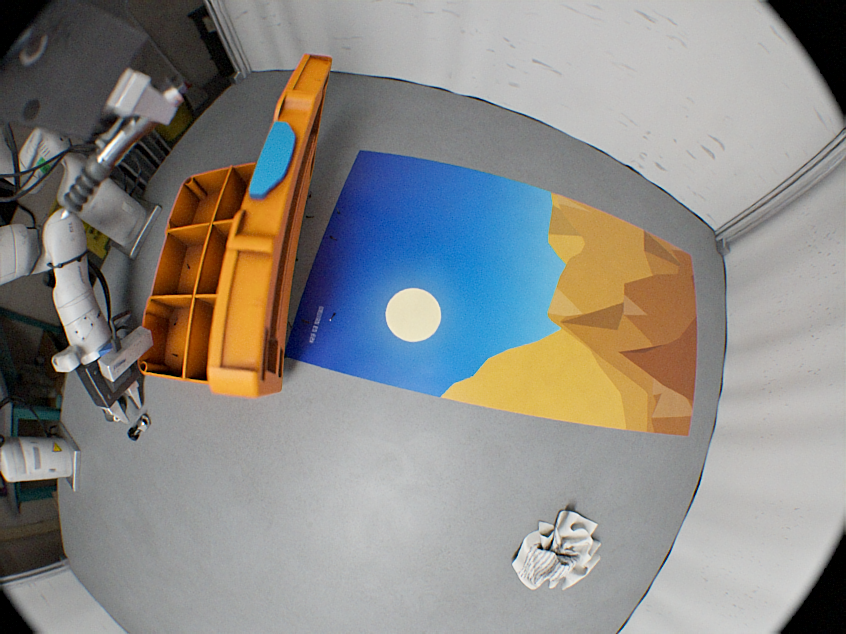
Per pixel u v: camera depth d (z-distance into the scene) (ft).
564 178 1.501
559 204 1.458
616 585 0.989
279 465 1.190
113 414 1.001
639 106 1.096
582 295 1.346
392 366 1.283
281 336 1.001
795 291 0.672
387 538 1.120
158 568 0.999
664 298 1.344
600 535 1.082
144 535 1.049
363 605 1.029
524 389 1.256
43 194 2.760
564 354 1.286
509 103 1.580
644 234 1.431
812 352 0.493
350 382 1.270
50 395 3.199
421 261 1.382
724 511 0.780
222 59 5.359
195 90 5.192
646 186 1.519
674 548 0.988
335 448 1.210
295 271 1.379
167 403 1.239
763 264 0.982
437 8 1.054
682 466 1.133
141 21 2.443
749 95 0.463
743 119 0.622
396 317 1.327
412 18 1.169
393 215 1.435
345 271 1.374
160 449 1.183
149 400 1.239
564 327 1.313
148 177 4.746
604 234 1.422
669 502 1.089
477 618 1.000
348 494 1.166
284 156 0.615
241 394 0.536
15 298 2.679
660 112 1.029
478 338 1.306
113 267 1.420
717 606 0.388
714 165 1.045
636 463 1.160
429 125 1.579
